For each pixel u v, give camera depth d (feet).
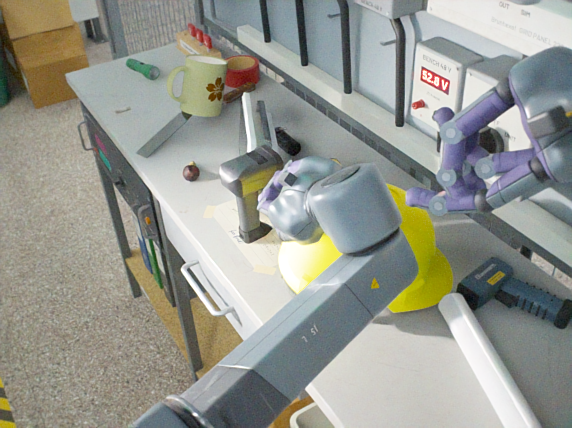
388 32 3.903
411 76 3.863
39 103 11.203
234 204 4.053
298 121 4.855
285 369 1.833
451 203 1.901
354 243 2.146
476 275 3.246
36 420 6.099
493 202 1.828
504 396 2.685
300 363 1.868
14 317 7.205
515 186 1.780
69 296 7.438
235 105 5.105
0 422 6.092
